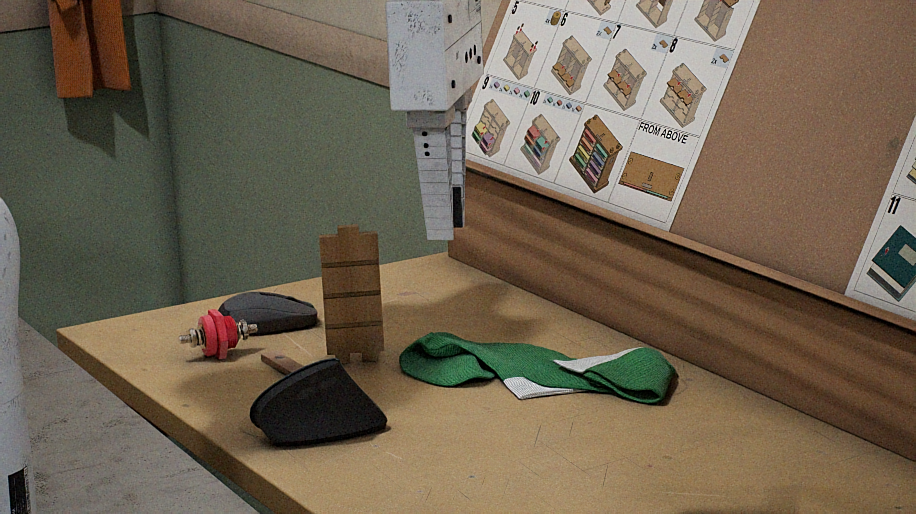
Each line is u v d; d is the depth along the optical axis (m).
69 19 3.551
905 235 1.862
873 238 1.892
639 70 2.235
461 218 1.738
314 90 3.224
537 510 1.796
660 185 2.150
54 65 3.583
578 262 2.275
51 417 1.944
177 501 1.743
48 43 3.622
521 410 2.024
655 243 2.143
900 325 1.818
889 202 1.889
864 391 1.899
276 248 3.445
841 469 1.850
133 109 3.719
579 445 1.932
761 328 2.014
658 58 2.215
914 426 1.848
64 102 3.657
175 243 3.809
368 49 3.034
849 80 1.978
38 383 2.035
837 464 1.861
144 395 2.124
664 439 1.936
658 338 2.168
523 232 2.363
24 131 3.634
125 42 3.598
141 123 3.731
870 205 1.908
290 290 2.424
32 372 2.066
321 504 1.830
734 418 1.978
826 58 2.012
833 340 1.924
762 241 2.006
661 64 2.208
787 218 1.989
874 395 1.888
